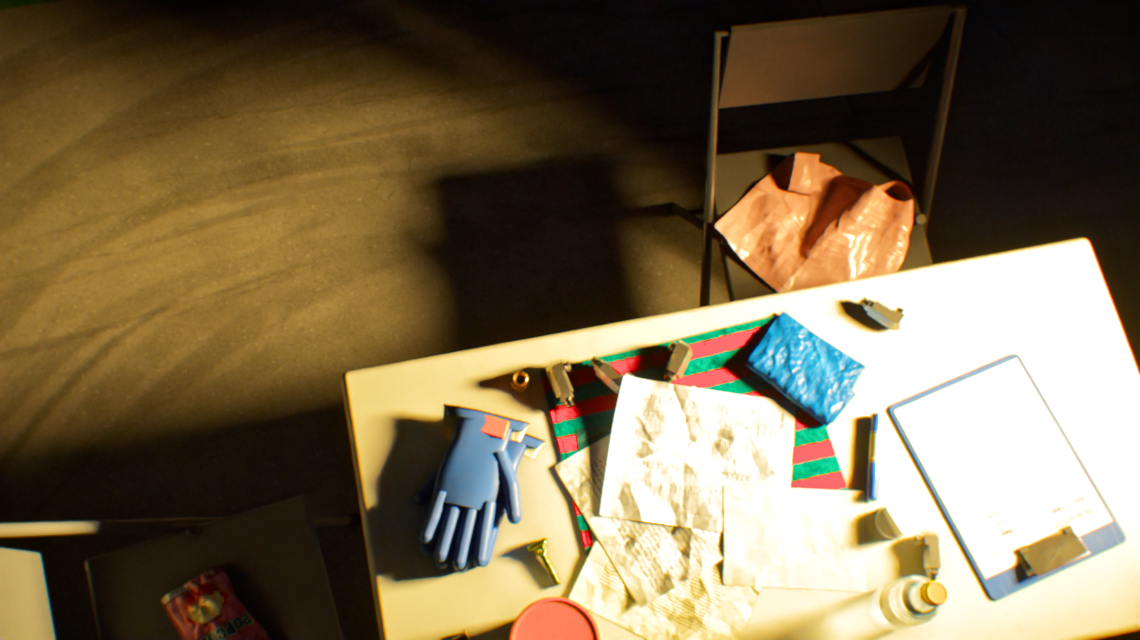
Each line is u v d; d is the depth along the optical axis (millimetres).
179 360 2659
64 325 2678
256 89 2884
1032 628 1794
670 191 2826
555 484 1845
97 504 2551
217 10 2952
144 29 2929
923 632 1787
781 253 2288
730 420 1880
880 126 2897
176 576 2073
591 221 2795
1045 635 1791
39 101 2858
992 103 2925
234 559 2085
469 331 2699
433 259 2754
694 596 1794
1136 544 1839
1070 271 1984
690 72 2932
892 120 2903
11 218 2759
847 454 1873
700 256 2774
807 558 1818
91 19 2934
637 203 2813
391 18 2959
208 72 2896
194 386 2641
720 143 2871
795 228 2315
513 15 2971
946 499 1849
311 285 2725
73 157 2813
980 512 1843
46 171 2799
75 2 2949
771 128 2887
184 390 2637
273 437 2608
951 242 2802
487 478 1799
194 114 2858
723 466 1854
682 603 1791
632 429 1869
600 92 2907
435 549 1776
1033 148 2888
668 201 2817
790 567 1812
